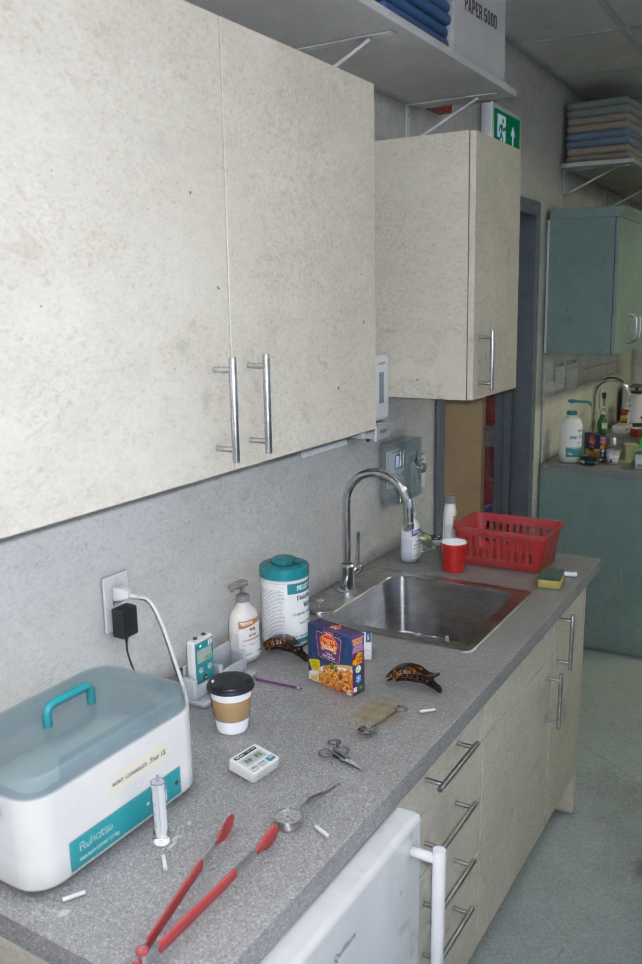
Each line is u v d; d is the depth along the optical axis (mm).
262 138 1415
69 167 1070
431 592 2463
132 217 1174
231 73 1329
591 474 4008
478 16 2234
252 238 1417
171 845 1267
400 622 2517
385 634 2058
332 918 1194
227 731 1592
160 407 1260
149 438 1246
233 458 1366
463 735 1802
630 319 4097
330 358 1673
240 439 1440
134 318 1196
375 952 1326
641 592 3986
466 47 2190
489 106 3073
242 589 1898
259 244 1436
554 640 2390
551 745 2480
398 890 1383
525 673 2167
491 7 2301
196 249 1297
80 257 1100
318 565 2371
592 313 3871
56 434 1093
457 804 1794
